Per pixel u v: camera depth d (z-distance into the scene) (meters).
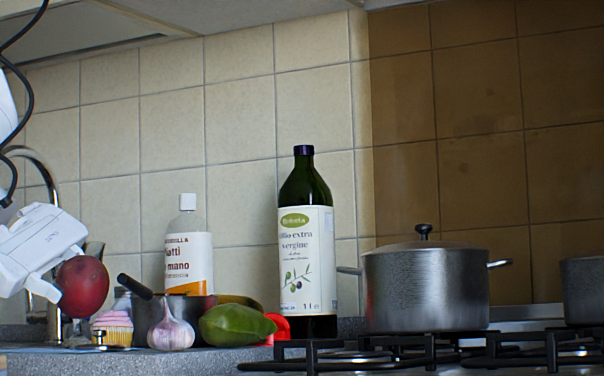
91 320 2.102
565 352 1.166
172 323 1.343
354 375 1.244
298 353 1.541
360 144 1.853
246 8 1.850
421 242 1.486
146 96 2.085
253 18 1.914
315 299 1.682
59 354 1.321
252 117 1.963
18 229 1.408
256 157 1.951
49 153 2.195
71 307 1.390
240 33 1.993
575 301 1.369
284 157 1.923
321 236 1.700
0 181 2.257
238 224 1.957
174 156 2.039
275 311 1.903
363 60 1.865
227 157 1.981
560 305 1.588
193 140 2.022
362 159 1.849
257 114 1.959
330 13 1.905
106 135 2.125
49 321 1.977
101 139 2.130
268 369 1.252
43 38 2.006
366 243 1.830
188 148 2.025
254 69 1.971
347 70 1.878
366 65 1.861
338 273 1.850
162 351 1.395
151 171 2.062
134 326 1.600
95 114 2.144
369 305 1.505
